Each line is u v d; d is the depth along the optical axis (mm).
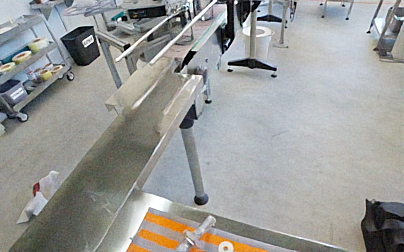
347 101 1664
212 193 1273
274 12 3103
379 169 1232
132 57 1181
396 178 1178
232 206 1205
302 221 1096
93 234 308
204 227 282
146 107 494
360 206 1101
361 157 1305
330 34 2479
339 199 1145
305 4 3264
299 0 3419
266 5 3117
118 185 363
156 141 421
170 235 298
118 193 352
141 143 422
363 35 2401
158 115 471
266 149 1442
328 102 1679
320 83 1852
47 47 1960
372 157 1294
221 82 2000
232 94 1866
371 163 1267
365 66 1967
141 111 487
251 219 1142
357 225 1038
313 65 2052
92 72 2430
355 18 2755
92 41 2515
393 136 1381
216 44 810
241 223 299
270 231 287
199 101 745
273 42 2424
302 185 1236
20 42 2040
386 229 836
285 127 1552
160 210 325
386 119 1491
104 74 2358
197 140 1562
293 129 1531
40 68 2114
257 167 1357
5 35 1615
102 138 443
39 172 1512
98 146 429
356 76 1873
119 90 555
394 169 1218
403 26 1839
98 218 325
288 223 1100
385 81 1785
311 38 2441
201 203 1224
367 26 2558
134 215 324
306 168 1308
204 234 294
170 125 447
